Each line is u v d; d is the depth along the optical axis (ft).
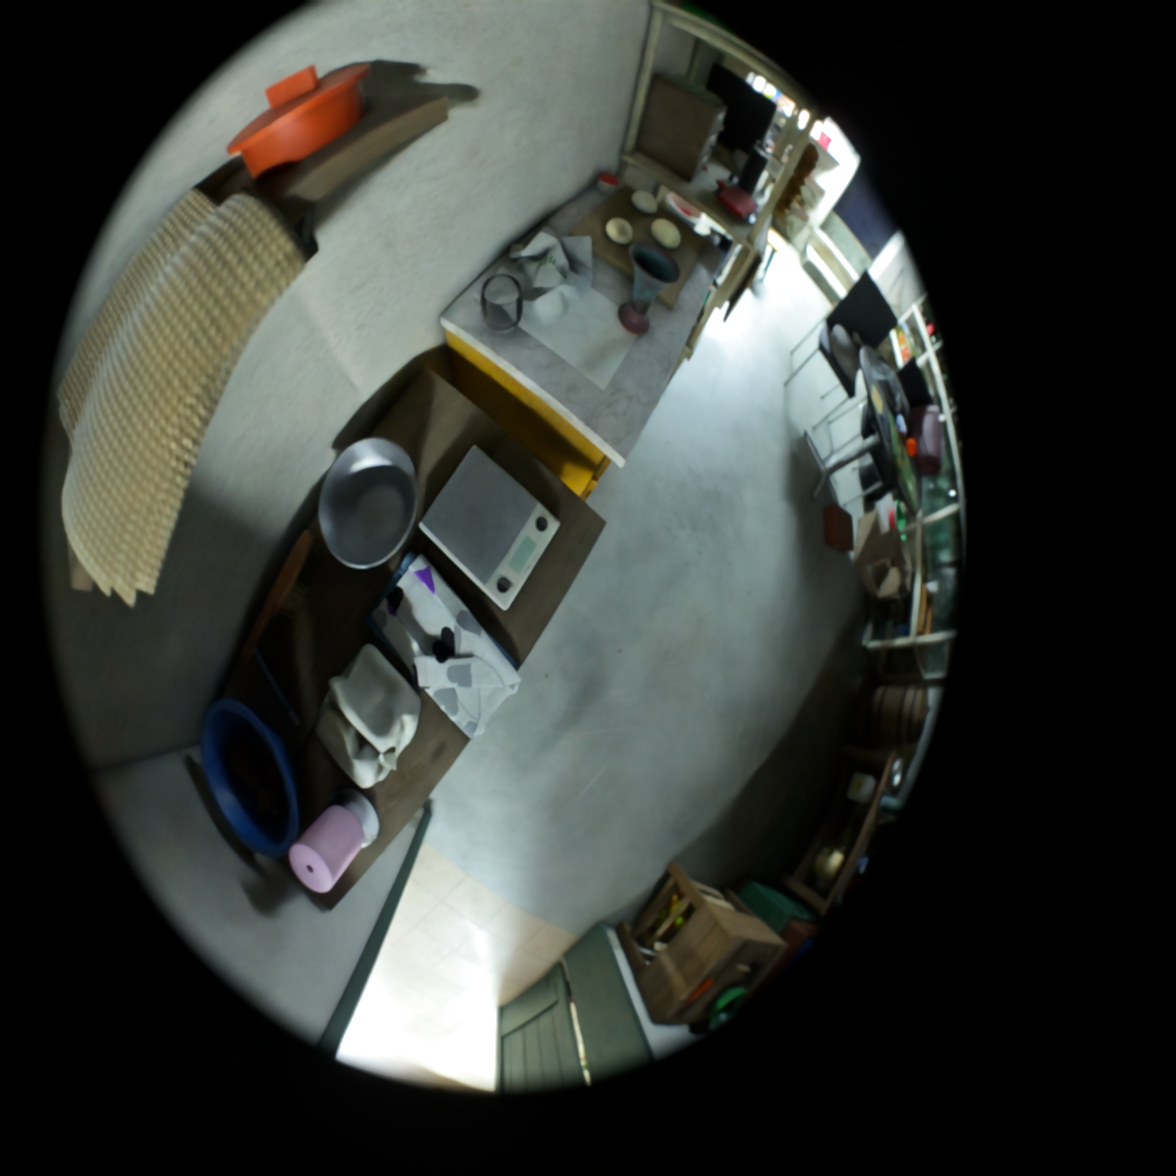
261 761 1.659
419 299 1.871
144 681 0.994
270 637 1.864
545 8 0.685
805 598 4.391
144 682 0.994
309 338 1.328
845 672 3.985
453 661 1.808
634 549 4.637
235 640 1.808
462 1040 2.427
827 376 5.573
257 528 1.631
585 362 2.037
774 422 5.148
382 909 1.865
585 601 4.495
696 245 2.315
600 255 2.244
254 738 1.694
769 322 5.796
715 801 3.734
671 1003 1.369
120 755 0.768
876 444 3.175
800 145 0.981
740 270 2.595
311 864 1.026
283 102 0.363
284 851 1.257
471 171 1.445
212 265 0.346
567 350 2.056
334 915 1.474
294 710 1.766
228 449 1.191
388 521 2.026
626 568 4.582
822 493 4.835
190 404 0.394
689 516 4.735
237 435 1.209
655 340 2.096
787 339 5.721
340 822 1.354
